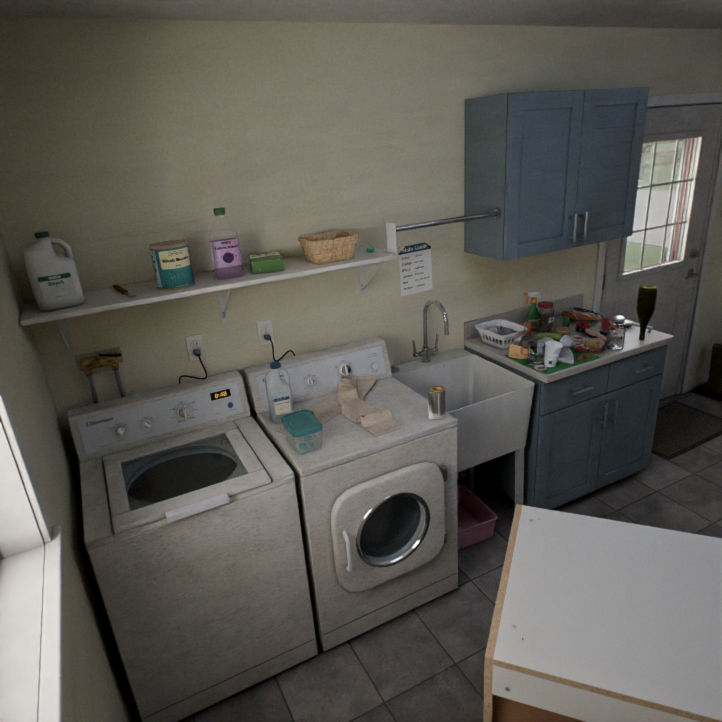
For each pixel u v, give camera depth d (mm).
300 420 2120
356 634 2360
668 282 3768
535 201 2619
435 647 2313
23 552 1300
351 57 2334
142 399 2219
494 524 2873
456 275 2933
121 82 1989
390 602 2396
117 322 2233
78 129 1974
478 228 2758
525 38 2685
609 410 2890
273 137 2289
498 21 2505
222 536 1906
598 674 1208
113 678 1897
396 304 2816
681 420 3867
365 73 2381
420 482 2202
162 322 2314
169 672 1979
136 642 1879
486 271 3017
